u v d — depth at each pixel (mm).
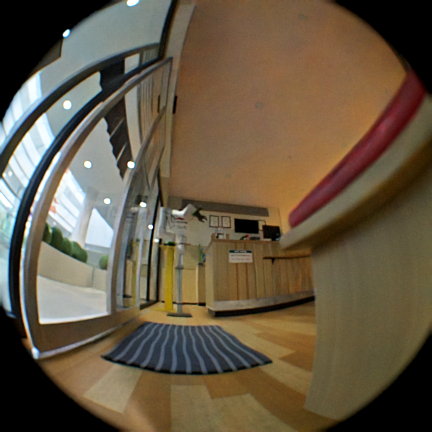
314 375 131
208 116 2377
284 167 3518
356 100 1613
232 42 1192
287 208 5272
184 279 3553
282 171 3645
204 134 2720
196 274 3533
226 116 2389
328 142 2703
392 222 103
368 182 107
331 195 173
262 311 1746
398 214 95
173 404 137
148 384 200
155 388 190
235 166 3517
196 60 1445
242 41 1169
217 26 935
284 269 2036
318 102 1933
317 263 225
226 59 1456
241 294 1762
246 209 4865
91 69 323
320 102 1922
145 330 740
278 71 1571
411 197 75
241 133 2719
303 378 216
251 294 1787
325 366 124
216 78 1747
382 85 977
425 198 54
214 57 1421
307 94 1845
